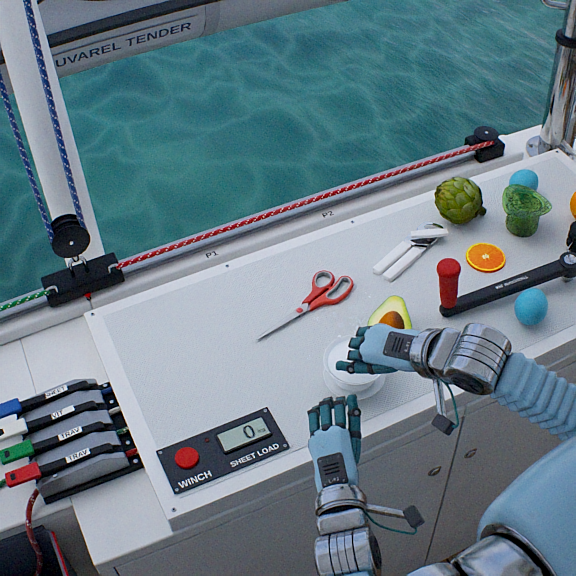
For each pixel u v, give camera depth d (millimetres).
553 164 1651
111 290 1444
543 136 1710
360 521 904
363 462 1242
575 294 1384
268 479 1149
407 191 1621
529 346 1306
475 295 1353
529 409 918
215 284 1426
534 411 909
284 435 1199
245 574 1342
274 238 1536
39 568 1219
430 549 1701
